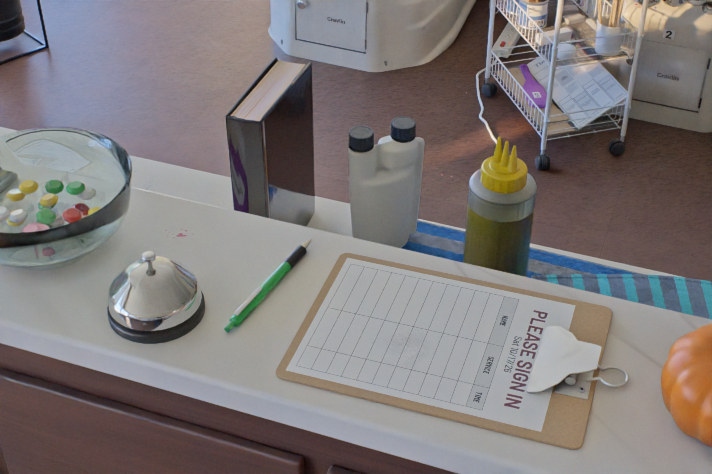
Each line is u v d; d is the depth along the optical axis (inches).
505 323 36.88
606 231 108.81
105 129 124.10
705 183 115.26
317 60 136.41
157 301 35.91
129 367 36.13
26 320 37.29
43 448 41.99
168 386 35.98
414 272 39.01
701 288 55.66
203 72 134.29
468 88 130.99
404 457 33.82
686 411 31.81
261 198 53.71
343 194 113.96
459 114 126.34
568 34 115.36
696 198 113.15
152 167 64.85
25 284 38.78
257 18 145.68
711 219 110.30
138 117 126.10
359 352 35.80
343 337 36.37
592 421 33.56
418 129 123.83
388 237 57.14
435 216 110.88
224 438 37.76
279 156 54.09
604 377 35.04
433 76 133.29
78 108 127.72
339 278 38.77
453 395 34.26
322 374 35.01
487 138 122.30
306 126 56.77
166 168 64.77
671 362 32.58
